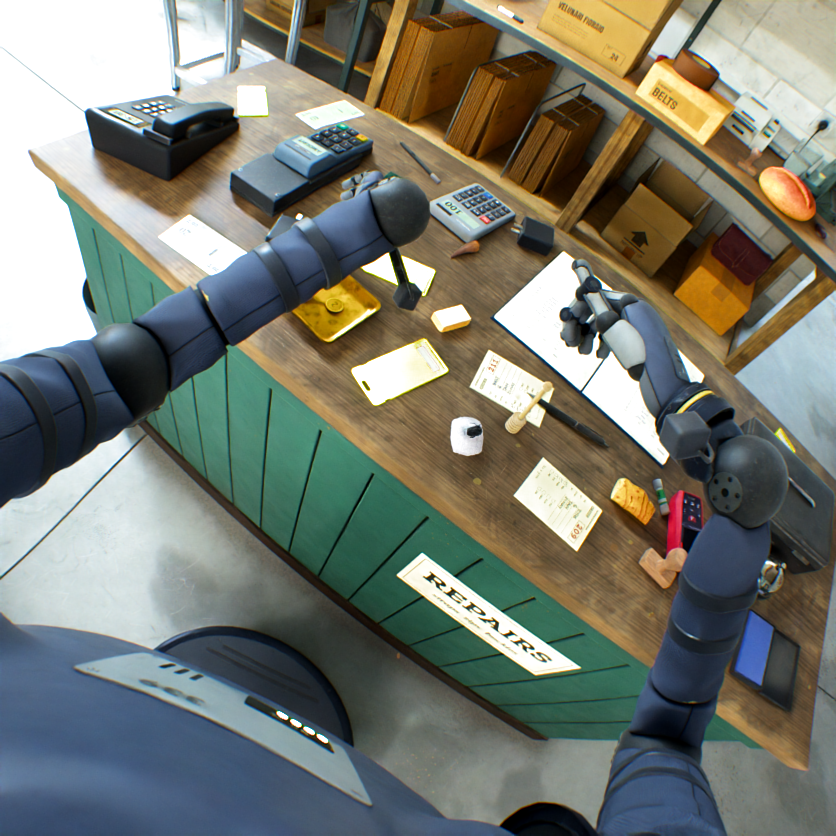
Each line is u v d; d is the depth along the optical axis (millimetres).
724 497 368
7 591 1135
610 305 449
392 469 685
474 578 833
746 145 1914
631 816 253
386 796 207
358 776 208
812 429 2567
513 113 2291
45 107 1933
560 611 734
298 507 1076
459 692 1411
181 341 446
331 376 696
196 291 465
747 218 2381
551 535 690
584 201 2103
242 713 198
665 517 762
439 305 809
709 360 973
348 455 788
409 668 1417
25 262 1570
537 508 700
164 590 1296
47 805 87
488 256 896
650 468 796
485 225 907
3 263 1540
